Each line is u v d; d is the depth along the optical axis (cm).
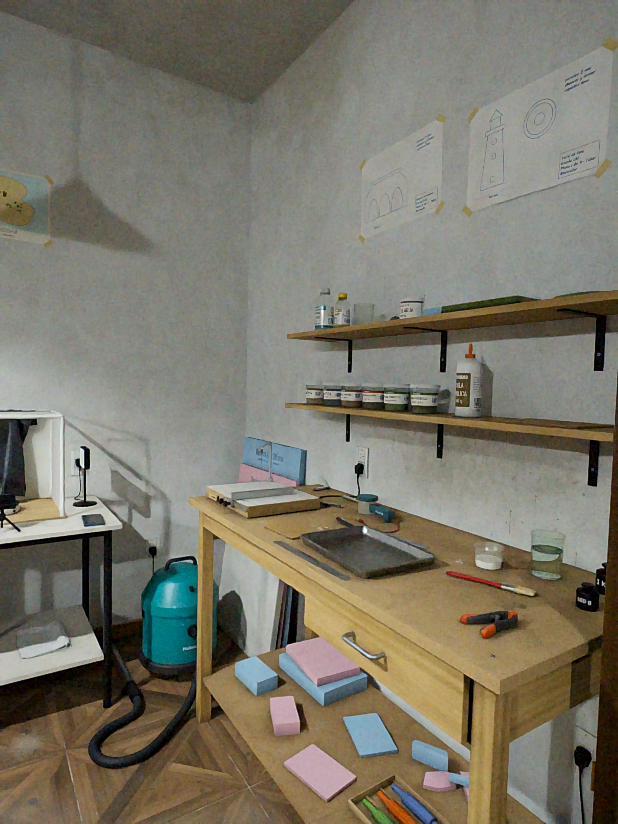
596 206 125.0
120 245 250.4
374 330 169.8
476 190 155.0
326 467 223.8
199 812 155.9
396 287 185.3
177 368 269.1
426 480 173.5
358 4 202.4
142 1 209.9
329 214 220.4
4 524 195.0
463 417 141.4
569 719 131.8
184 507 275.5
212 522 184.2
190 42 233.7
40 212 231.2
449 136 163.8
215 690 187.5
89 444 248.1
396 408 163.9
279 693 186.6
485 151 152.2
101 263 246.3
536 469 139.1
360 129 202.0
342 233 212.6
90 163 241.1
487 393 152.3
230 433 287.3
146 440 262.6
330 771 148.4
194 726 194.6
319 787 142.4
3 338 226.5
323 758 153.4
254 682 185.5
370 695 186.8
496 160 149.0
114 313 250.7
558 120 132.9
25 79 225.3
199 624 195.5
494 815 84.5
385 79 189.4
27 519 200.1
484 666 82.1
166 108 258.3
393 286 186.6
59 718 197.3
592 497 126.4
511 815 135.8
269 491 181.5
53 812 154.6
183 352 270.3
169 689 217.5
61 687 217.0
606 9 122.6
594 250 125.5
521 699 88.8
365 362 200.6
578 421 129.2
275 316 261.4
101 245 245.8
